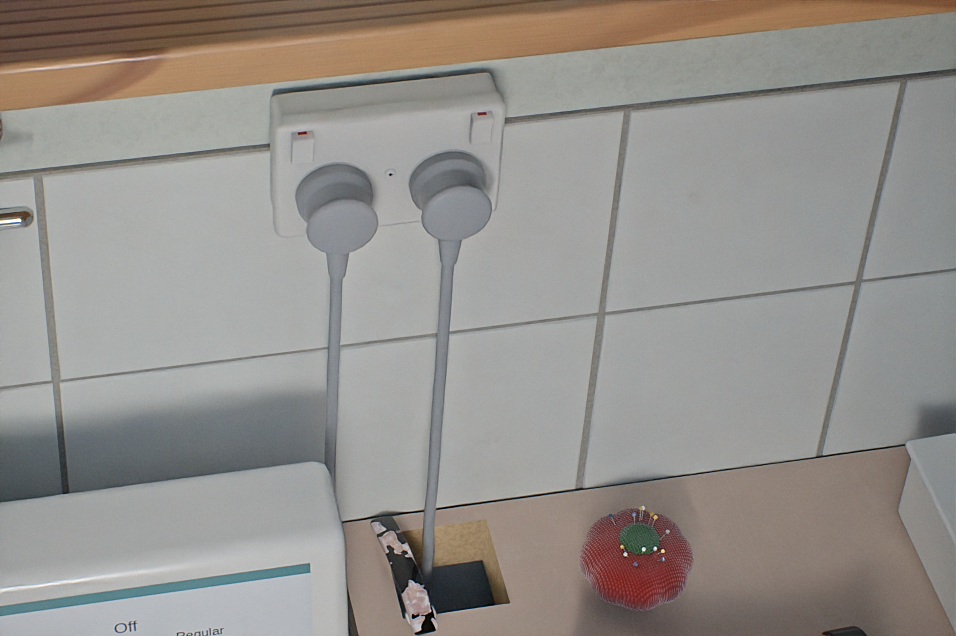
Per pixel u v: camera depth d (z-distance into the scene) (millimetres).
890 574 1519
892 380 1545
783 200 1413
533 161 1350
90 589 1294
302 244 1357
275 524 1316
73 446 1431
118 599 1300
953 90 1381
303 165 1281
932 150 1410
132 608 1305
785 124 1371
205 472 1470
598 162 1361
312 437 1469
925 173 1422
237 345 1401
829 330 1500
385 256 1377
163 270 1349
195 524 1314
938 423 1585
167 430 1438
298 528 1315
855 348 1517
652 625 1485
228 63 965
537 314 1435
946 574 1486
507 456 1518
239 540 1308
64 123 1270
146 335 1380
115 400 1412
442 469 1514
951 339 1530
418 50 981
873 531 1542
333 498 1333
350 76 1289
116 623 1308
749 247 1434
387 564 1506
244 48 962
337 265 1305
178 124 1287
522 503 1543
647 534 1481
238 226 1338
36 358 1375
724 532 1535
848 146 1394
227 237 1342
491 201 1327
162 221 1324
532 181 1361
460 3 983
